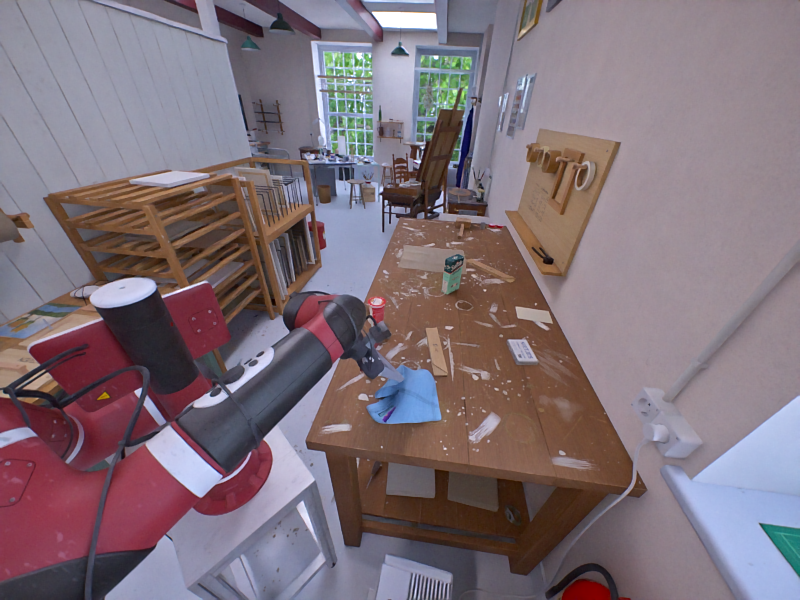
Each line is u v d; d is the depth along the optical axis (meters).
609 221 0.943
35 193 1.339
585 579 0.712
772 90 0.510
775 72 0.508
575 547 0.945
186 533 0.685
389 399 0.853
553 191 1.327
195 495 0.305
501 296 1.372
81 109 1.476
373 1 4.193
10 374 1.025
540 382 0.938
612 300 0.887
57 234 1.433
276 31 3.657
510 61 2.743
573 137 1.223
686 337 0.627
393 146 6.865
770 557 0.486
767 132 0.511
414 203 4.552
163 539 1.245
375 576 1.177
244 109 6.475
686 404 0.611
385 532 1.194
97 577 0.244
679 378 0.613
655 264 0.733
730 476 0.563
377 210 5.361
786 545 0.499
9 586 0.214
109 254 1.674
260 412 0.350
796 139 0.468
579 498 0.795
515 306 1.300
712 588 0.524
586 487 0.703
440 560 1.227
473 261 1.636
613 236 0.915
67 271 1.488
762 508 0.548
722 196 0.580
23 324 1.258
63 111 1.408
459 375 0.948
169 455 0.295
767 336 0.480
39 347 0.423
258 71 6.357
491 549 1.159
